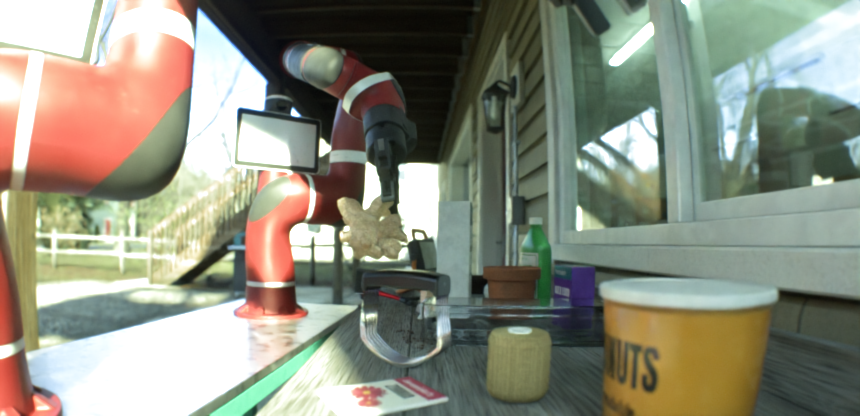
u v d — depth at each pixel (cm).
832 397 26.8
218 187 767.8
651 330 27.7
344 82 79.7
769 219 45.2
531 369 40.3
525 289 88.7
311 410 38.3
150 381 51.9
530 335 41.5
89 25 39.0
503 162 305.8
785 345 34.1
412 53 349.3
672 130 70.7
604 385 33.1
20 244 94.9
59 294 549.0
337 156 116.5
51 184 31.6
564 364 54.4
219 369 61.3
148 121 36.4
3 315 30.9
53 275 782.9
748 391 24.9
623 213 681.7
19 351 33.1
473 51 339.6
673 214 71.0
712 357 25.0
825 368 28.3
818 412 28.1
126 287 703.3
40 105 27.6
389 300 116.9
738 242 51.6
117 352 62.9
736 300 24.3
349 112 85.4
